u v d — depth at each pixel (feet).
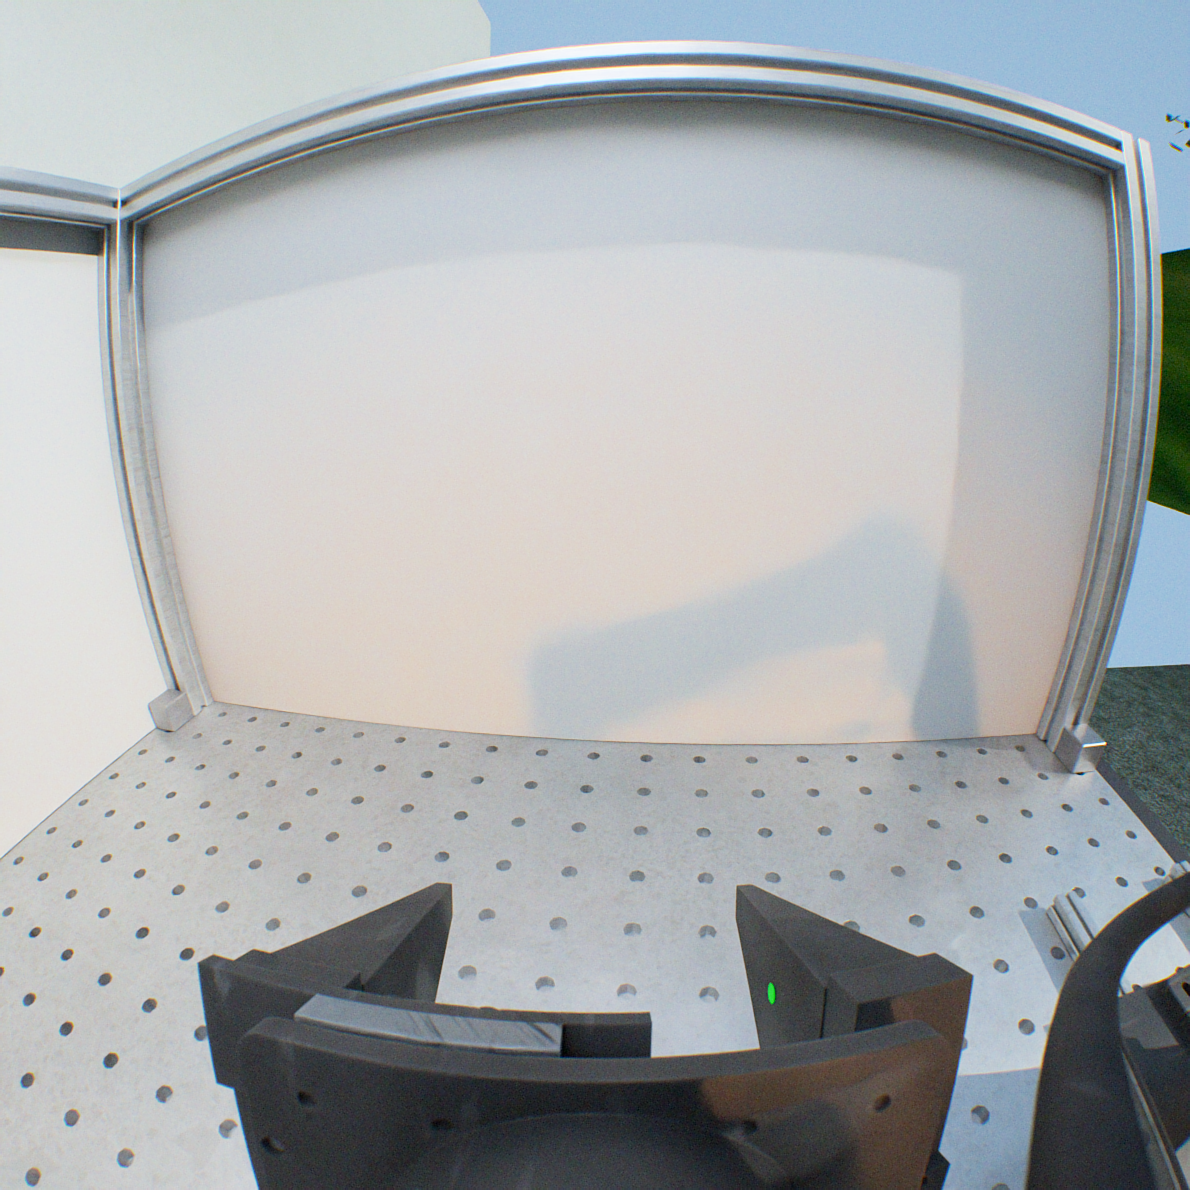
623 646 1.724
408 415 1.555
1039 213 1.089
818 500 1.498
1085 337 1.191
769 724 1.759
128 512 1.653
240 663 1.961
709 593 1.633
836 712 1.716
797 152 1.166
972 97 0.931
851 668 1.658
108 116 1.188
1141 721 5.242
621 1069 0.187
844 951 0.332
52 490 1.331
